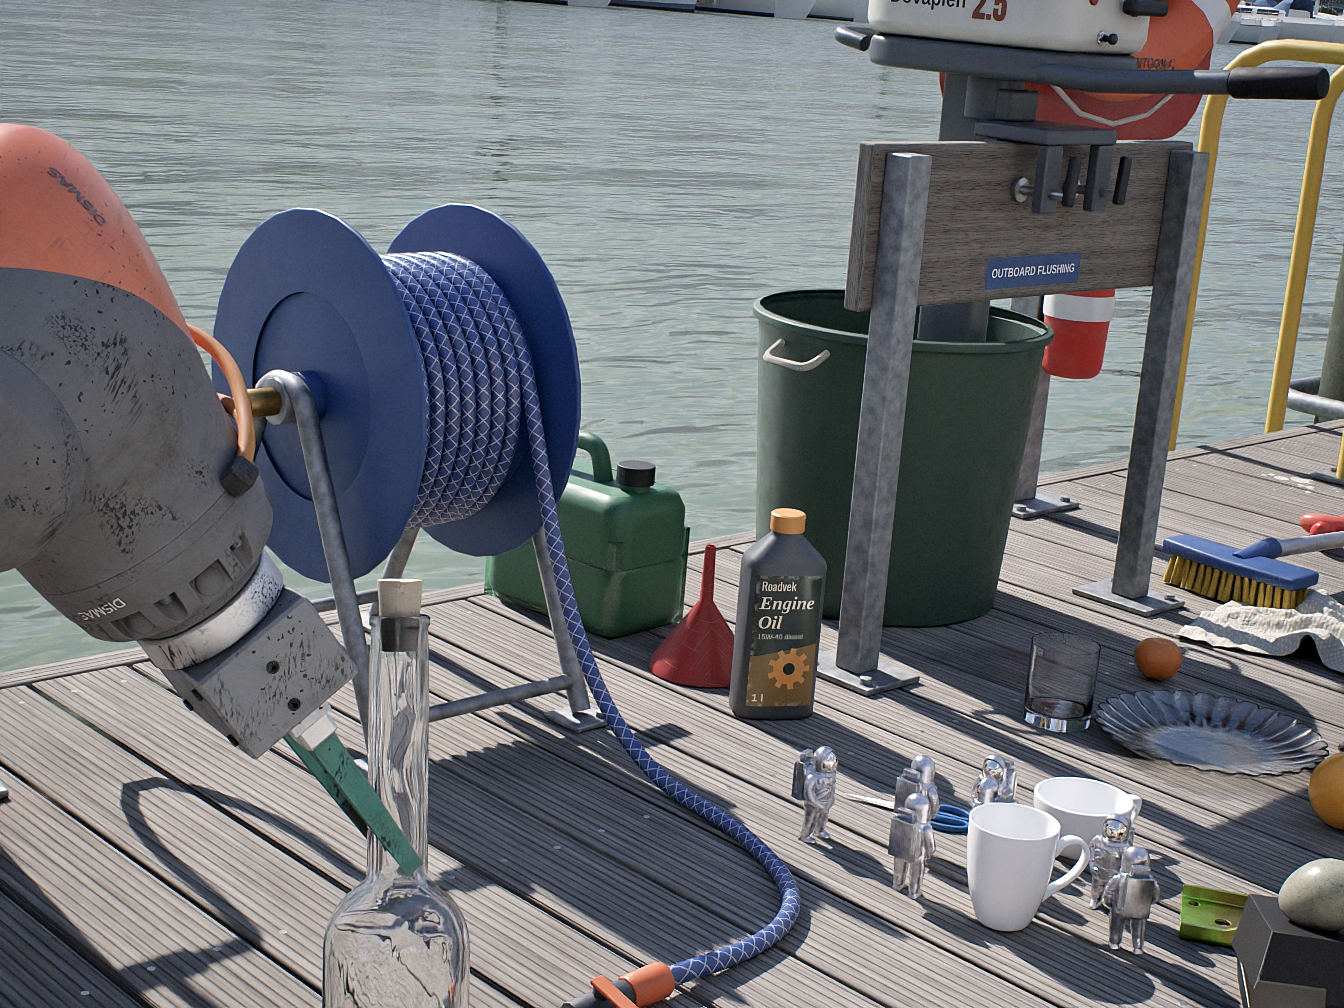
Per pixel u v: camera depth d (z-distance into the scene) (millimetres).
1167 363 2830
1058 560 3127
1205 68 3479
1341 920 1659
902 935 1851
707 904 1883
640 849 1989
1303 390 5156
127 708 2245
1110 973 1810
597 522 2562
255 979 1683
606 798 2104
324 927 1782
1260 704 2544
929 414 2639
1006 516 2786
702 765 2211
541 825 2025
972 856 1860
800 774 2027
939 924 1879
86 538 784
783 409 2727
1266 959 1650
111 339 755
